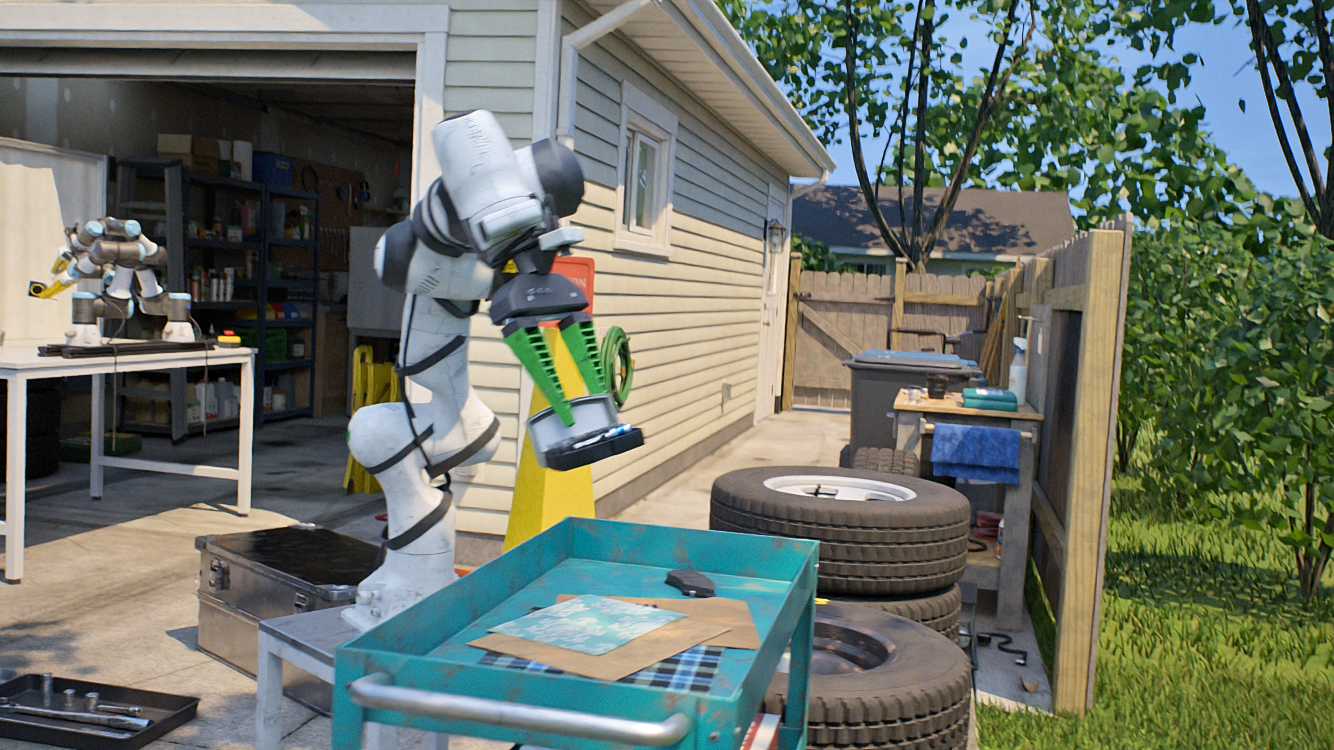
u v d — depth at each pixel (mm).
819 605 2604
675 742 1070
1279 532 6650
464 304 1887
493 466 4852
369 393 6322
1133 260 7164
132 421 7971
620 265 5888
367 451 1902
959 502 3037
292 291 9595
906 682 2110
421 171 4828
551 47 4678
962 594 4095
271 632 1972
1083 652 3472
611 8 5144
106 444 6979
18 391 4201
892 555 2864
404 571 1950
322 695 3176
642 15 5232
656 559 1905
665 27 5441
